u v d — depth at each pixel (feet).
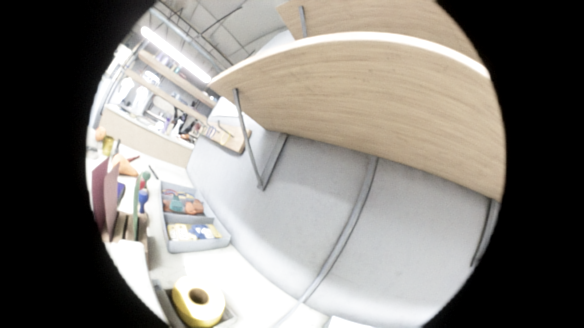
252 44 4.710
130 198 0.433
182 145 4.474
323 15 0.639
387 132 0.410
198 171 1.638
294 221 0.772
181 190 1.159
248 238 0.874
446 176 0.376
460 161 0.230
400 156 0.513
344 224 0.637
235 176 1.162
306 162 0.876
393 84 0.218
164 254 0.358
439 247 0.295
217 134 1.523
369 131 0.472
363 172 0.687
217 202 1.183
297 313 0.400
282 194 0.876
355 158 0.735
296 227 0.752
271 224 0.833
